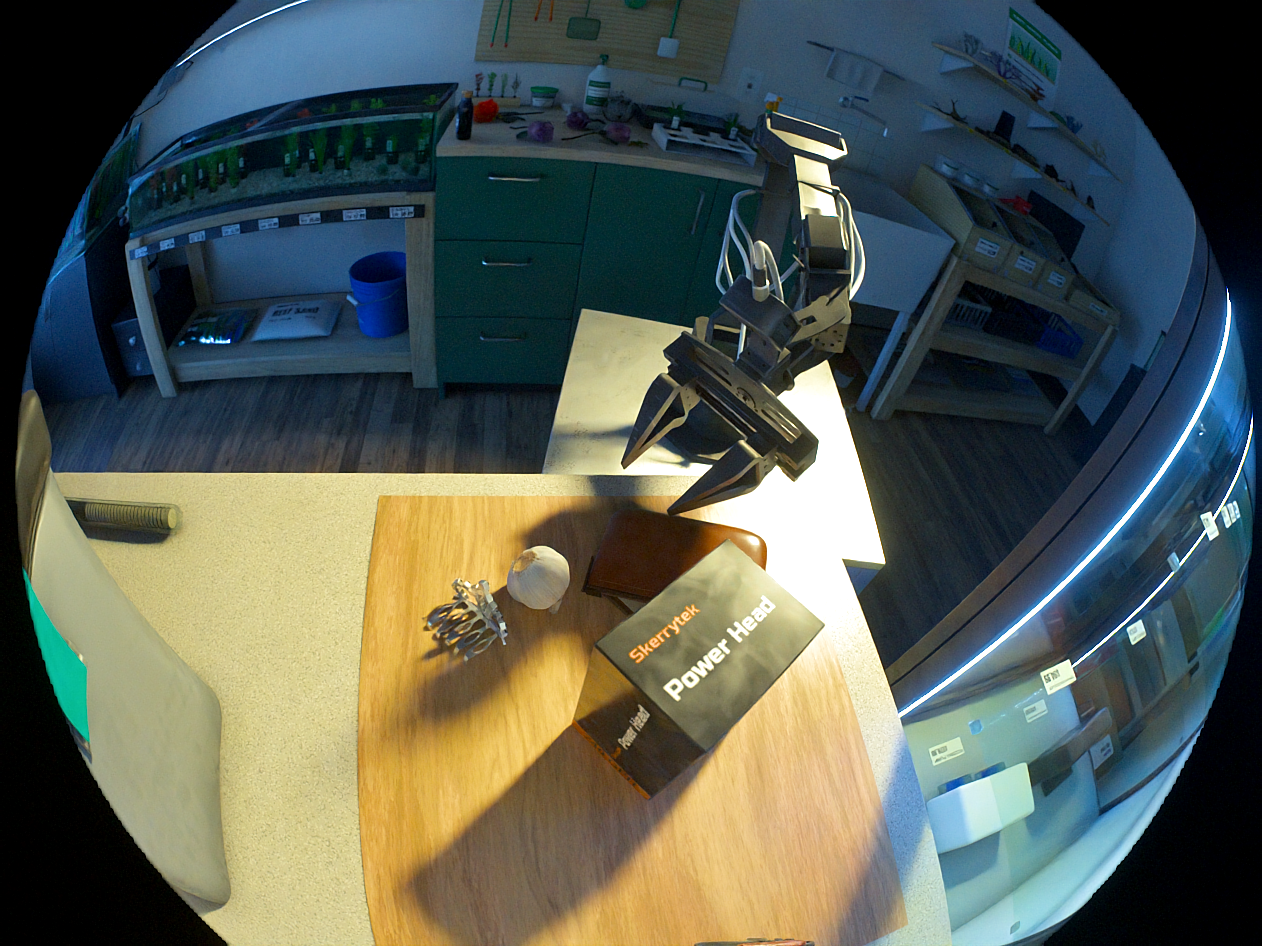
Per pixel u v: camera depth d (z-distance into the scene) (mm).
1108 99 1382
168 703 233
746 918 297
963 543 1872
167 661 246
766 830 347
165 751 209
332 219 1351
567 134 1380
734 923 294
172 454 1470
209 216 1225
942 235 1697
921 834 349
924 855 335
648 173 1376
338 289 2046
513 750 362
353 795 310
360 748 335
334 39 1239
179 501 424
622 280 1626
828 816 358
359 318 1803
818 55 1584
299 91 1356
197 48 738
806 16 1449
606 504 527
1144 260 1974
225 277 1831
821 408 923
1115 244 2204
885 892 312
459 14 1316
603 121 1474
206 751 268
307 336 1767
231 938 163
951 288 1780
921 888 313
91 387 1429
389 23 1266
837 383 2367
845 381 2338
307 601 401
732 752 388
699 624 300
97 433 1417
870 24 1454
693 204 1465
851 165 1963
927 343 1974
